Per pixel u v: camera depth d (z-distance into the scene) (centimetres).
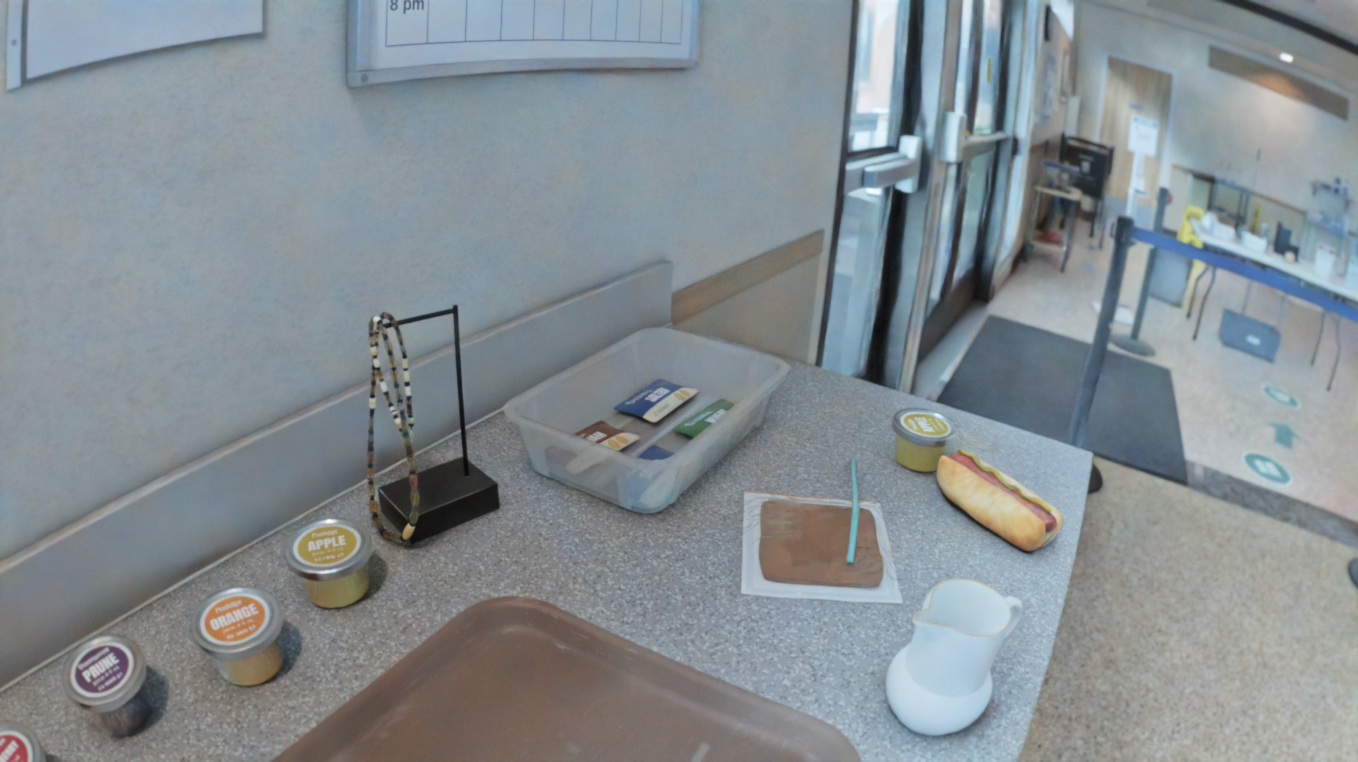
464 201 77.7
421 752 45.5
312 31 54.9
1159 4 628.6
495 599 57.8
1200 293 549.5
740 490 77.8
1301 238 680.4
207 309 55.4
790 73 132.5
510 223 84.8
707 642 58.0
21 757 31.5
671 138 106.8
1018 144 400.5
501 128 78.7
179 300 52.7
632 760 46.8
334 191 63.3
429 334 79.3
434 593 60.9
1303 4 472.6
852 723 50.5
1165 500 246.2
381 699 48.0
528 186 85.3
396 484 69.9
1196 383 356.1
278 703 47.6
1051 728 153.9
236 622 48.4
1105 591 199.9
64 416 45.3
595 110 90.9
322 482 69.8
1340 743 126.6
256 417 62.8
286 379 64.8
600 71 89.1
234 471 60.3
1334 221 632.6
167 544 55.2
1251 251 376.6
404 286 74.3
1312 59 530.4
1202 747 139.9
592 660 55.0
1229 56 656.6
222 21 46.8
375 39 59.7
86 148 40.9
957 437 89.4
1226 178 703.7
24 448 42.3
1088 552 218.0
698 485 78.3
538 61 77.1
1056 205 664.9
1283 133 649.2
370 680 51.2
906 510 75.6
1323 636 167.7
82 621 47.9
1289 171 662.0
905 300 259.8
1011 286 485.6
